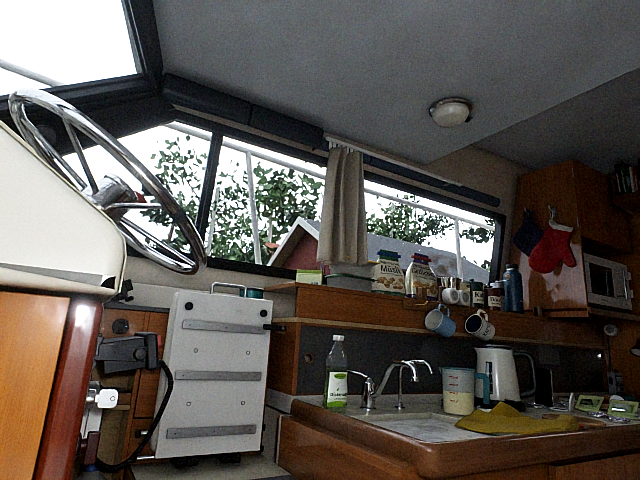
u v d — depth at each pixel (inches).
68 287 16.89
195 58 49.07
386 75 50.58
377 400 54.55
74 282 16.81
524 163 89.50
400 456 31.88
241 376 44.87
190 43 46.54
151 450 42.67
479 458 31.94
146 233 28.02
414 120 60.61
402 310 59.65
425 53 46.40
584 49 44.73
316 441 39.57
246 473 41.62
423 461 30.06
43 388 16.39
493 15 40.64
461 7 39.85
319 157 64.10
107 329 42.62
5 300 16.28
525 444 34.99
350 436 37.60
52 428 16.32
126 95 46.90
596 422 48.19
